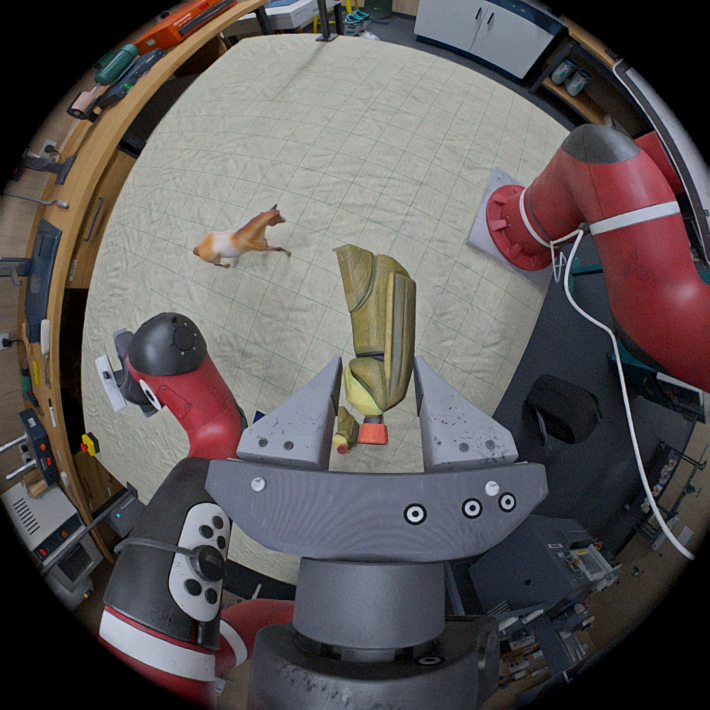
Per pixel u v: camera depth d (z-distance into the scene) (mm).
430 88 382
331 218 451
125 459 562
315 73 375
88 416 545
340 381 152
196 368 237
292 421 110
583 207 170
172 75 457
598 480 1456
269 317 483
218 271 468
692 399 467
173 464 550
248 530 66
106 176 375
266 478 80
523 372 1294
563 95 723
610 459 1420
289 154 425
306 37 330
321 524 67
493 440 94
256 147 420
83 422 734
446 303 474
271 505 72
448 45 823
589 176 132
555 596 644
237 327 486
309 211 449
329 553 60
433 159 424
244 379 503
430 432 104
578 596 627
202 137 407
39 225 290
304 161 429
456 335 483
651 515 1467
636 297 137
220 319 484
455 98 385
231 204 444
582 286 1200
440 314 478
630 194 95
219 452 222
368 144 421
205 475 181
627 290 147
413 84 381
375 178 435
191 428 238
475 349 487
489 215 417
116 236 446
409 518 67
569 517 1509
